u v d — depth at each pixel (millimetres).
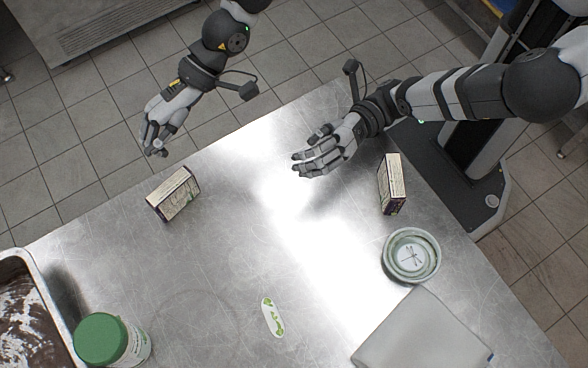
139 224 807
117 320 602
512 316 745
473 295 760
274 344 728
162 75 2031
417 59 2075
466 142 1456
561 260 1701
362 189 836
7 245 1711
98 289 760
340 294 761
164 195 751
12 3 1577
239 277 771
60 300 751
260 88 2004
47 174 1834
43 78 2028
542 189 1820
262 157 861
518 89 530
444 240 798
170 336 731
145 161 1860
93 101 1976
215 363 715
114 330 595
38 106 1967
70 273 770
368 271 776
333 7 2198
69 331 731
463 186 1555
